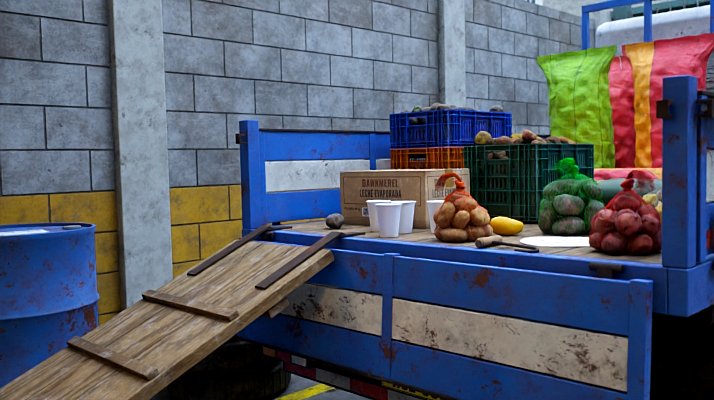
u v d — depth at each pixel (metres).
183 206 3.574
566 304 1.642
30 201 3.024
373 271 2.102
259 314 1.990
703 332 1.970
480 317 1.819
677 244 1.512
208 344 1.868
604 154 3.865
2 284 2.384
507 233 2.204
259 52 3.899
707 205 1.594
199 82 3.623
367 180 2.671
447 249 1.969
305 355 2.322
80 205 3.185
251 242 2.479
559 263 1.718
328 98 4.291
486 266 1.810
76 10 3.148
